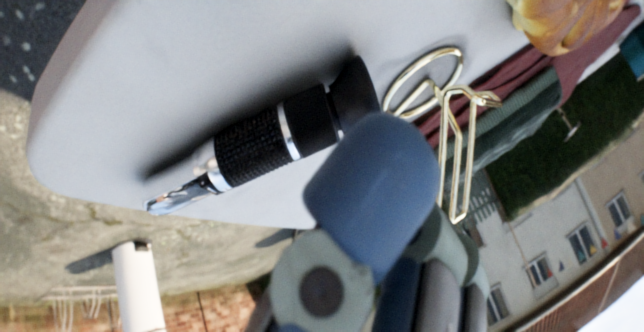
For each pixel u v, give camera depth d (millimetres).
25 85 681
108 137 122
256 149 147
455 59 216
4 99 656
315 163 264
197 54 113
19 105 712
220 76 130
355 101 143
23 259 1436
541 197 5038
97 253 1910
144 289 1900
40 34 608
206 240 2745
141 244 2103
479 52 224
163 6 89
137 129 129
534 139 5301
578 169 4835
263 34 121
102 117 111
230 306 5611
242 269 4810
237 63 128
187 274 3581
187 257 2953
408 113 254
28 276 1657
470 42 204
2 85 620
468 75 252
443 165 184
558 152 5033
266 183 253
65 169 121
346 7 129
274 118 148
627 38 463
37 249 1439
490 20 189
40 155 105
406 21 155
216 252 3253
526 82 318
